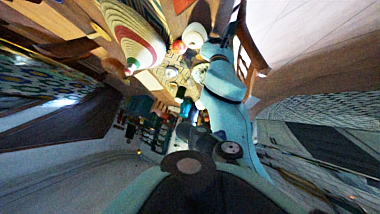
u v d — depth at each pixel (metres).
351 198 2.060
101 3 0.262
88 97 2.353
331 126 2.124
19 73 1.968
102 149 2.696
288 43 0.792
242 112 0.123
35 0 0.460
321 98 1.362
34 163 2.129
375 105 1.427
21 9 1.291
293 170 2.219
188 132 0.095
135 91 2.822
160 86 0.858
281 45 0.798
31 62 1.364
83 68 1.974
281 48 0.815
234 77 0.141
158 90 0.942
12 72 1.946
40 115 2.053
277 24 0.703
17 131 1.987
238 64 0.517
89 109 2.383
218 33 0.290
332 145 2.005
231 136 0.105
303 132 2.131
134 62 0.304
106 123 2.709
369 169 1.849
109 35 0.416
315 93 1.281
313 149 2.001
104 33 0.415
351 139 2.024
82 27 0.440
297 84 1.152
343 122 1.901
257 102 1.743
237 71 0.588
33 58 1.373
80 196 1.828
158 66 0.594
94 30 0.427
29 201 1.932
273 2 0.639
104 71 1.951
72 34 1.305
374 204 2.030
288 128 2.207
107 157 2.837
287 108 1.691
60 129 2.178
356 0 0.686
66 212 1.667
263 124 2.426
